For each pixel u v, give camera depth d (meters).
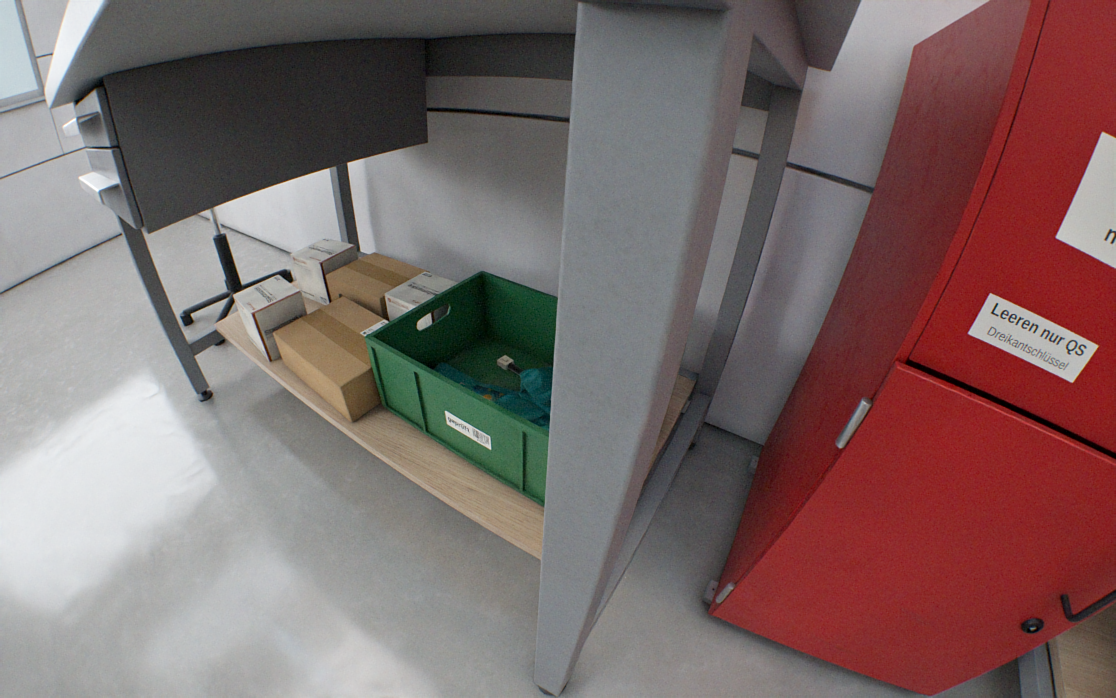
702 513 0.869
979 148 0.218
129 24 0.167
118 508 0.703
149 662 0.480
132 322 1.298
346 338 0.808
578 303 0.155
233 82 0.500
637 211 0.126
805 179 0.680
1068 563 0.267
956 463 0.312
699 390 0.907
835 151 0.626
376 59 0.705
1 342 1.118
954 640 0.398
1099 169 0.159
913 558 0.383
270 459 0.893
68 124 0.401
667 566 0.769
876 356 0.372
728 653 0.627
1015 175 0.201
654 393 0.161
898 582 0.410
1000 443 0.278
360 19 0.397
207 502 0.772
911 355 0.310
